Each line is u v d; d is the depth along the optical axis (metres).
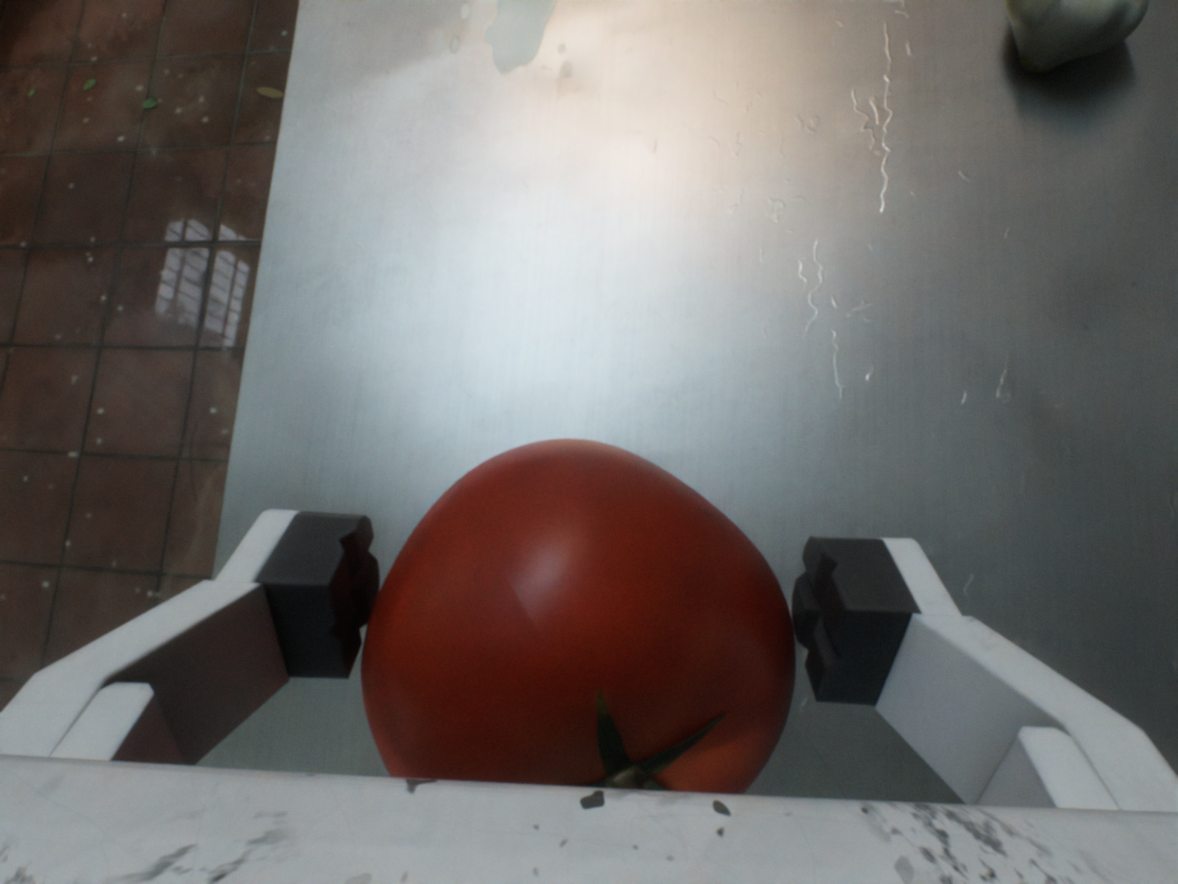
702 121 0.300
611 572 0.081
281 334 0.314
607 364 0.288
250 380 0.312
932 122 0.284
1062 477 0.254
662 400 0.282
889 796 0.245
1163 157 0.268
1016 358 0.263
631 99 0.307
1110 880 0.050
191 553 1.177
